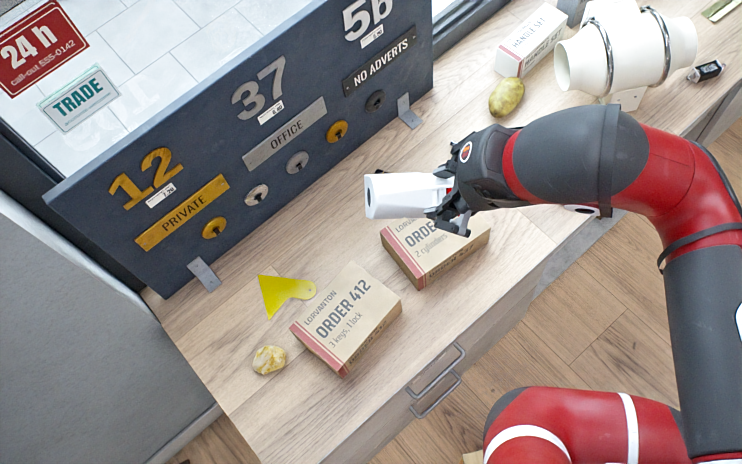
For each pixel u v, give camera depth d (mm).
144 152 936
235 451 1763
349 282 1169
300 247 1285
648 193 603
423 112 1387
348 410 1144
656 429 831
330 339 1129
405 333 1191
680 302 594
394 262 1251
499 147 671
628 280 1848
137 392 1382
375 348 1185
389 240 1195
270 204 1278
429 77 1359
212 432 1791
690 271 595
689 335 574
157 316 1255
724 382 537
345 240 1281
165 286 1224
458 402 1757
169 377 1438
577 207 642
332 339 1128
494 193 700
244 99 1003
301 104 1116
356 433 1240
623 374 1743
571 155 575
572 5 1385
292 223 1309
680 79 1356
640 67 1210
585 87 1254
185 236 1154
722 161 1972
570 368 1764
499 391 1758
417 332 1190
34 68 815
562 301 1843
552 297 1851
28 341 1007
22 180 892
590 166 568
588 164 568
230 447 1769
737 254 583
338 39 1061
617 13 1256
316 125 1193
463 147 704
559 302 1842
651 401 872
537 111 1359
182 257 1195
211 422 1794
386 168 1339
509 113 1364
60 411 1220
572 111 593
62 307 1006
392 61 1211
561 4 1414
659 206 620
